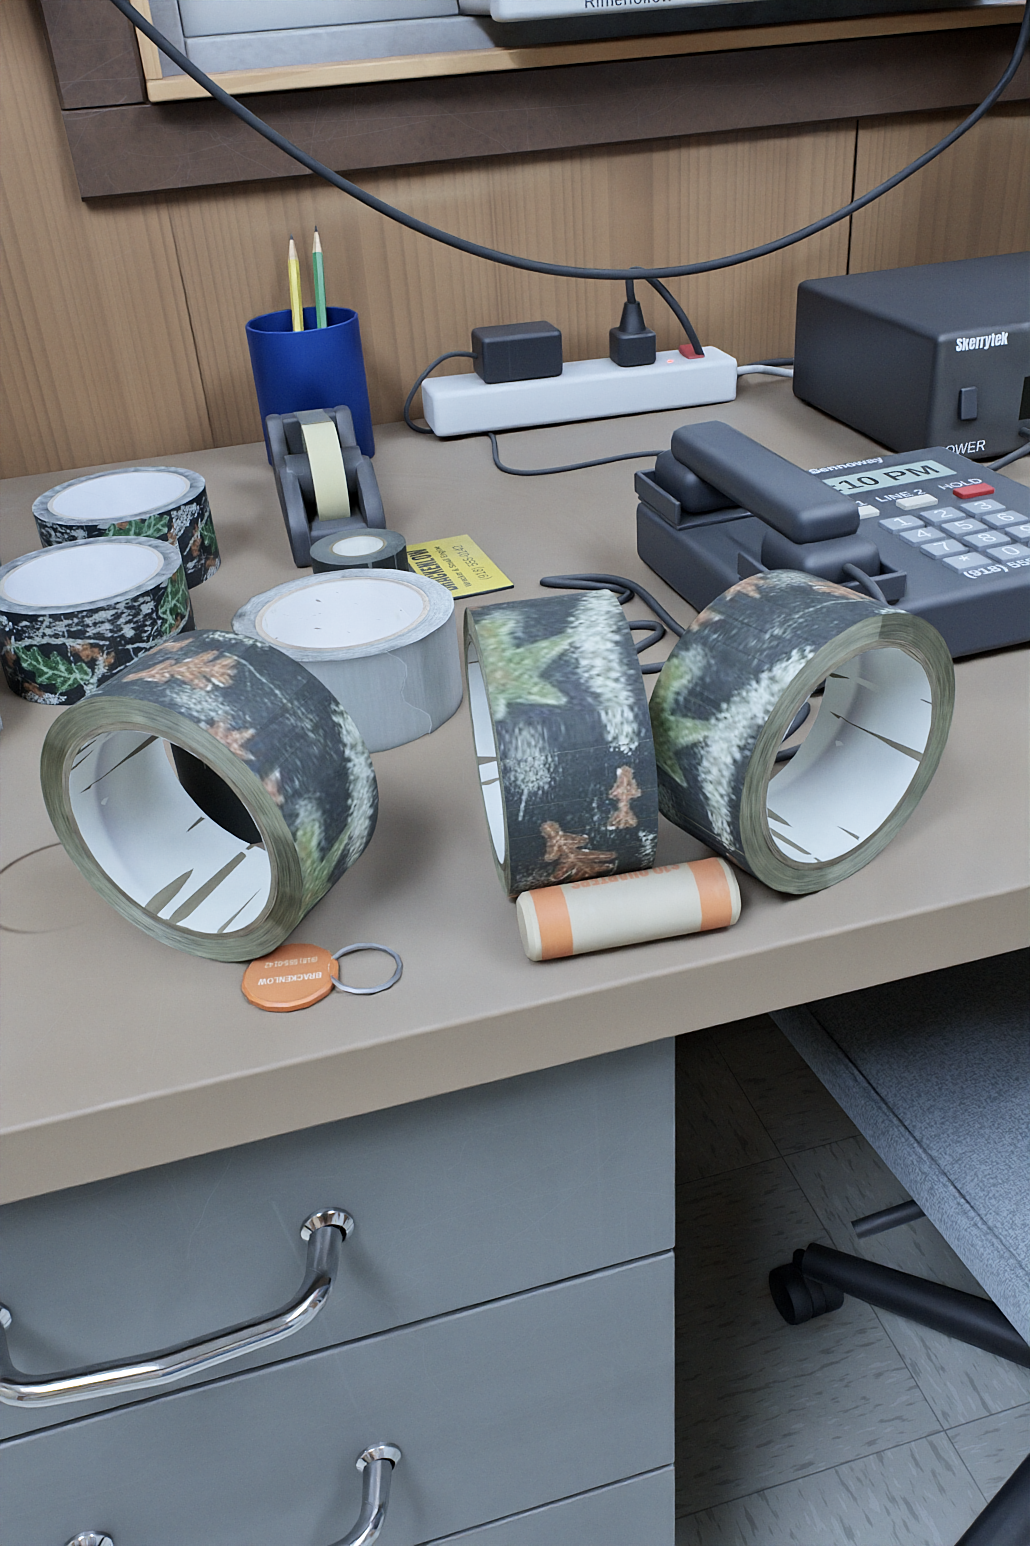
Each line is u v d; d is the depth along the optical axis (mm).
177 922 456
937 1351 1105
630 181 978
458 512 832
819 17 987
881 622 421
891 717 478
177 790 491
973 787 519
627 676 419
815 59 958
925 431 819
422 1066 427
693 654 437
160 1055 417
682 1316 1150
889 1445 1038
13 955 467
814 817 485
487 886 484
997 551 611
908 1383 1082
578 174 965
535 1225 523
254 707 412
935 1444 1036
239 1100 413
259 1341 448
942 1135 725
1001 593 589
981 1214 687
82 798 448
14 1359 481
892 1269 1075
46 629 612
